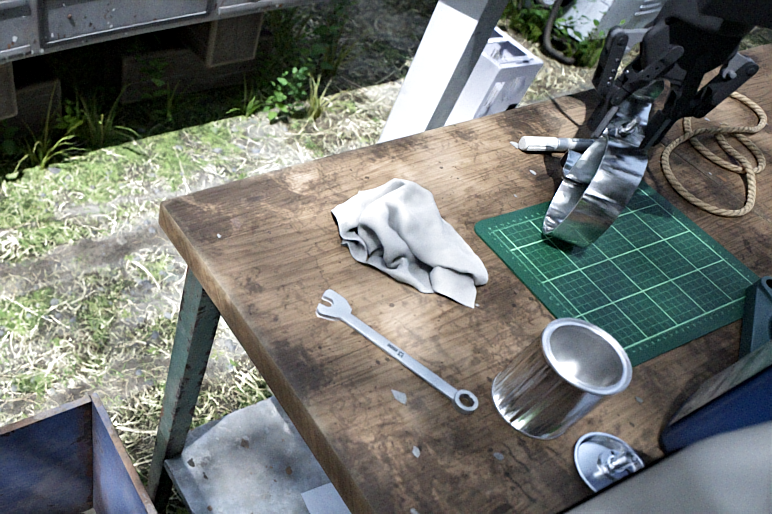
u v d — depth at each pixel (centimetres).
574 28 236.3
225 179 194.7
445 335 55.4
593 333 46.1
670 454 32.4
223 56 194.4
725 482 28.0
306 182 66.9
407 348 54.5
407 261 57.9
